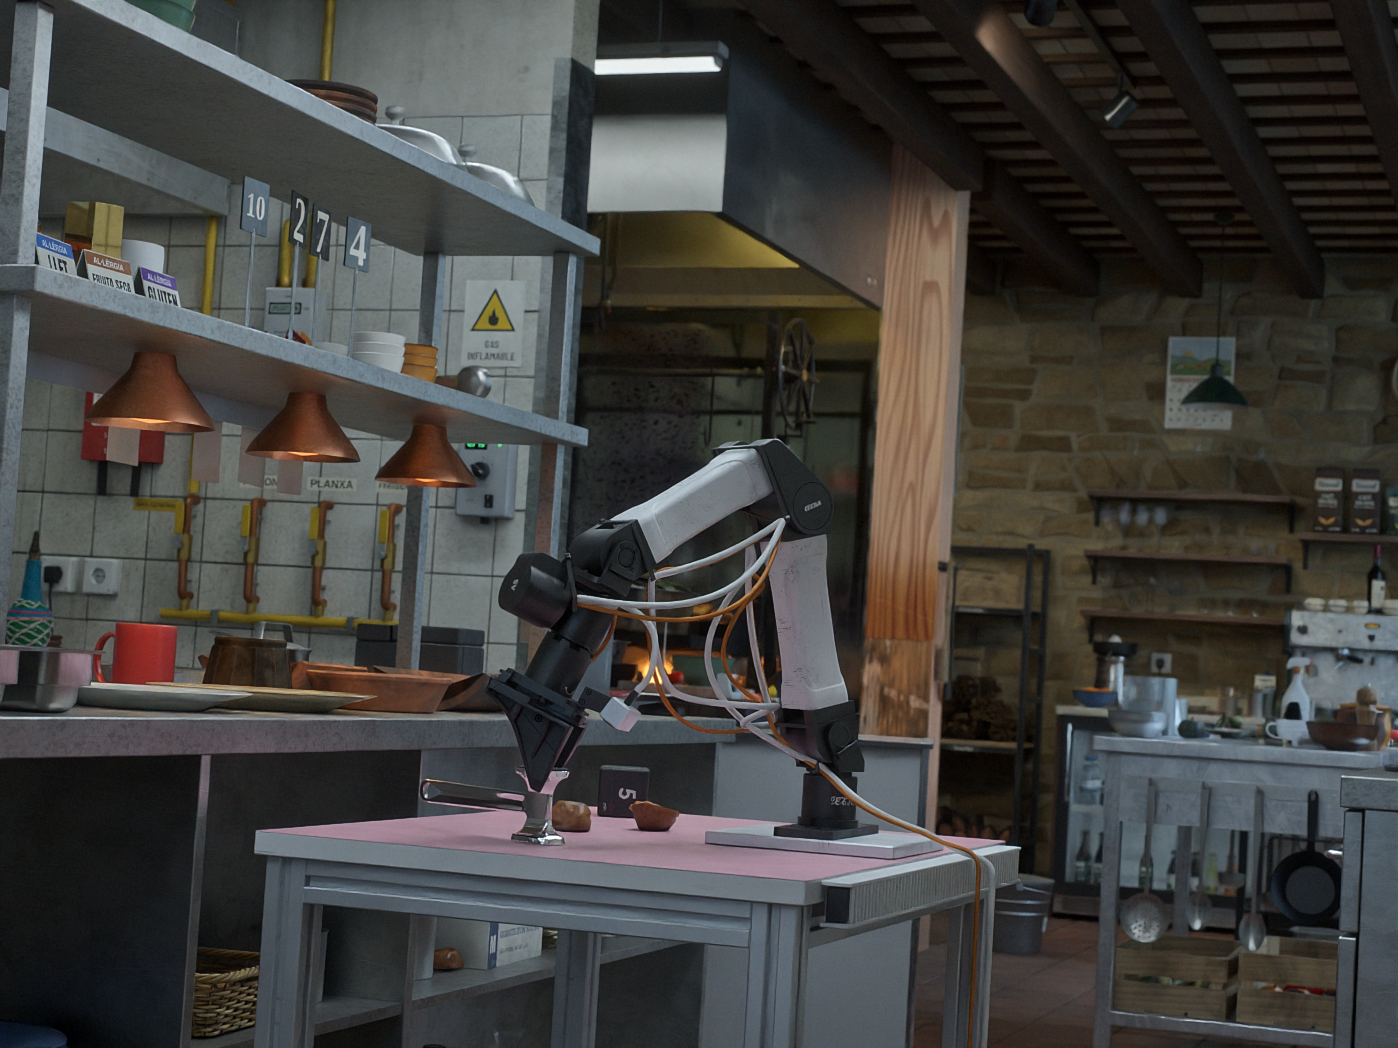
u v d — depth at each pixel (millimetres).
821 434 9202
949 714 11029
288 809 3198
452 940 3518
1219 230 10502
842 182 8582
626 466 9454
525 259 5623
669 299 9413
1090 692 10604
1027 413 11376
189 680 3362
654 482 9410
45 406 6028
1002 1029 7060
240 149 3373
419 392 3463
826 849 2691
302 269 5816
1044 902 9152
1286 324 11007
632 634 8136
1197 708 10838
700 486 2683
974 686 11013
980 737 11172
